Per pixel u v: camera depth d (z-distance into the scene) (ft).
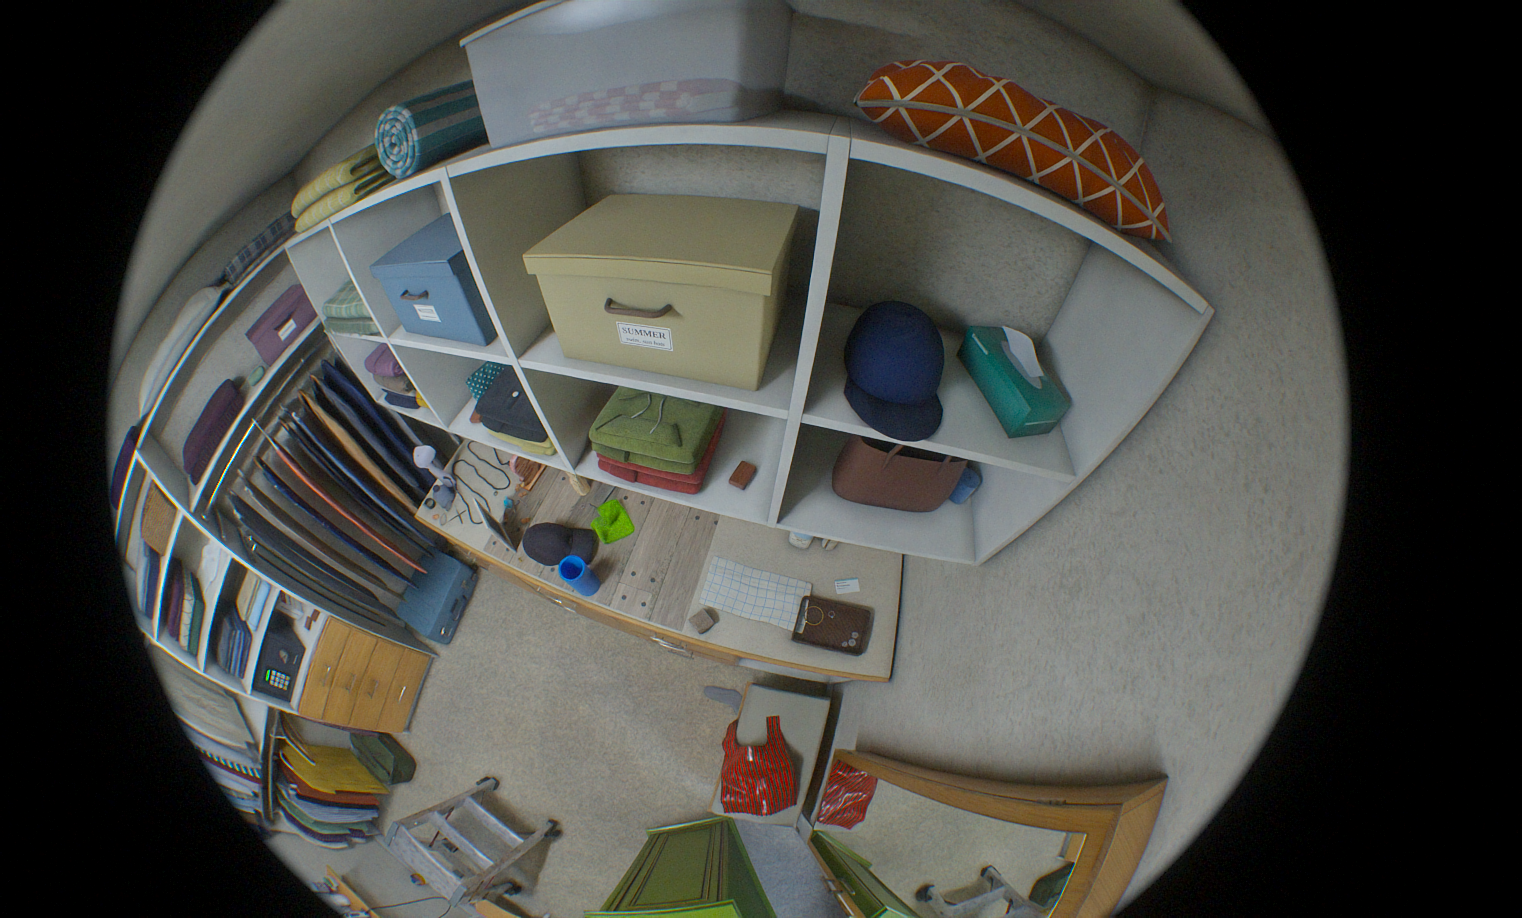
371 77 1.044
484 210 1.446
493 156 1.076
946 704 2.156
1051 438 1.658
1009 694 1.527
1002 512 2.213
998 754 1.313
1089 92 0.771
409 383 3.188
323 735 2.673
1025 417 1.526
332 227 1.457
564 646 5.998
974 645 2.155
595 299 1.647
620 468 2.832
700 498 2.801
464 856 2.646
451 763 4.062
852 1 0.955
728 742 3.985
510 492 4.773
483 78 1.282
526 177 1.624
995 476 2.431
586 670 5.747
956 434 1.678
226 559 1.424
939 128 0.799
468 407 3.394
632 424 2.649
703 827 3.568
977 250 1.776
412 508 4.769
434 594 5.642
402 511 5.852
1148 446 1.044
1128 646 0.828
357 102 1.380
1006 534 2.088
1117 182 0.595
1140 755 0.419
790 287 2.376
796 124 0.983
